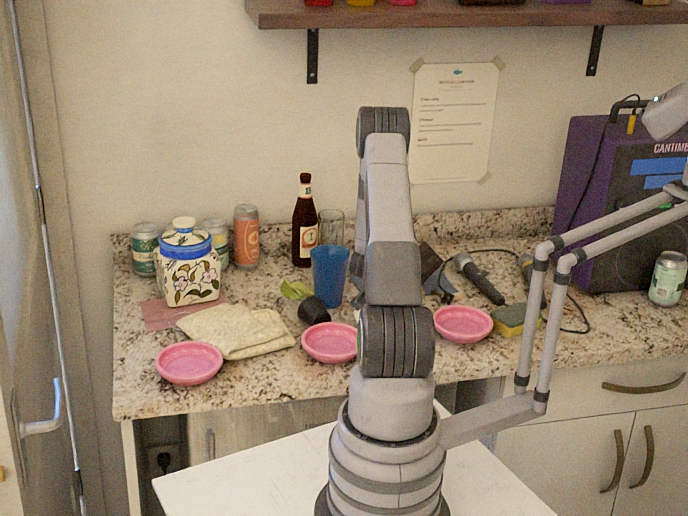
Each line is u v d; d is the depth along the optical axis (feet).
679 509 6.540
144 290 5.921
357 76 6.142
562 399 5.696
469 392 6.134
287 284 5.714
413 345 3.393
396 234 3.681
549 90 6.583
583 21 5.676
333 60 6.043
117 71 5.707
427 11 5.421
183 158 6.100
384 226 3.708
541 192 6.998
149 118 5.906
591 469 6.086
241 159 6.213
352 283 6.136
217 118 6.026
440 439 3.718
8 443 3.659
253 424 5.187
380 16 5.315
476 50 6.280
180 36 5.704
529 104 6.596
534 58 6.427
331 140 6.321
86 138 5.861
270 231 6.469
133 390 4.841
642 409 5.951
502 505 4.256
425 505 3.686
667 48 6.673
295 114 6.157
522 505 4.262
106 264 6.329
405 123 4.042
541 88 6.558
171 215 6.278
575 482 6.107
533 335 3.902
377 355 3.388
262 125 6.133
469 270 6.187
